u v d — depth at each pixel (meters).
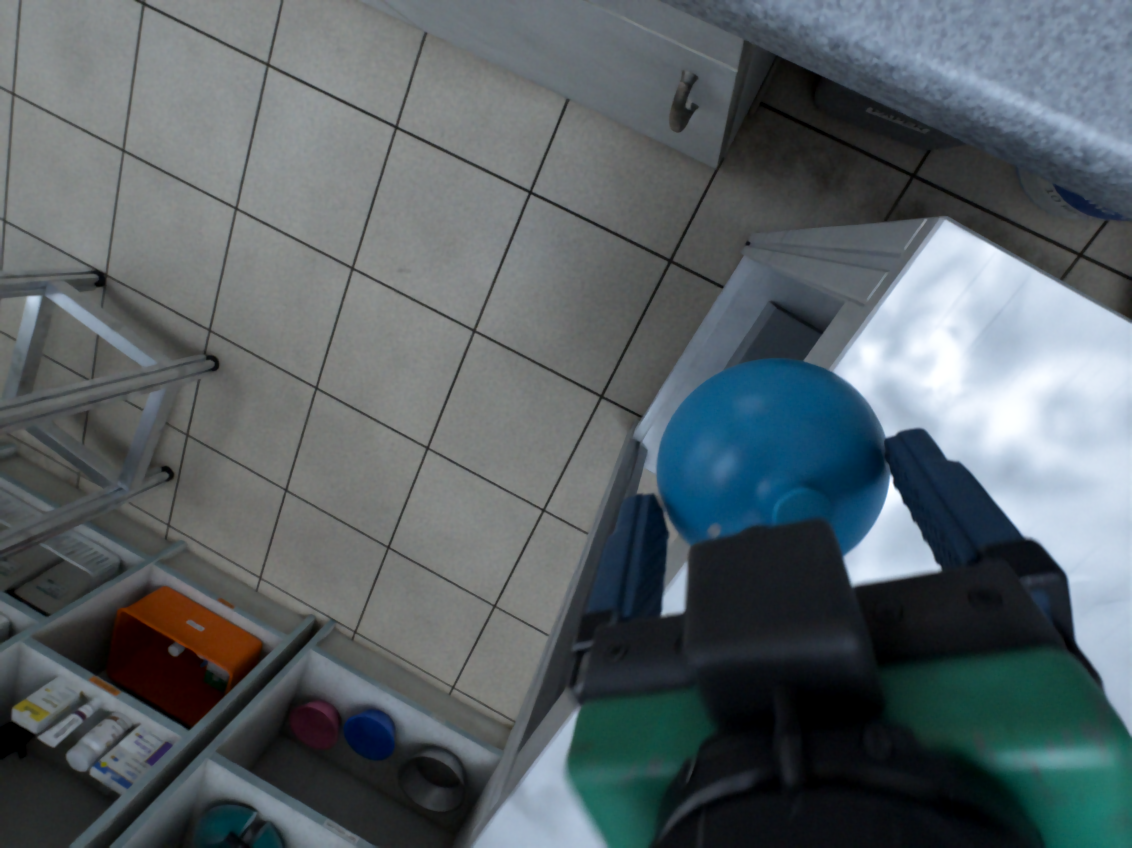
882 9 0.201
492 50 0.816
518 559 1.368
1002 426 0.232
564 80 0.774
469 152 1.121
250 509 1.504
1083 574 0.241
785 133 0.995
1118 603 0.242
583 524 1.301
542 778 0.342
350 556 1.475
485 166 1.122
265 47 1.148
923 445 0.149
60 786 1.277
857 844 0.060
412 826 1.510
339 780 1.532
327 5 1.099
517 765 0.389
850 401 0.167
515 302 1.188
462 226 1.166
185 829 1.223
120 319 1.420
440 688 1.538
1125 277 0.949
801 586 0.087
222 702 1.264
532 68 0.804
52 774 1.289
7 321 1.502
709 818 0.070
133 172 1.294
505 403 1.257
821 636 0.078
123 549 1.496
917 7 0.198
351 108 1.146
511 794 0.352
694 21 0.328
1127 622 0.243
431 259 1.200
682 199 1.062
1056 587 0.100
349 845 1.123
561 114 1.067
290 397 1.376
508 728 1.527
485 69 1.071
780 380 0.168
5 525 1.508
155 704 1.462
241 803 1.160
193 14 1.161
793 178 1.012
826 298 0.919
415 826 1.513
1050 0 0.190
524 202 1.126
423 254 1.201
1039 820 0.076
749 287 0.940
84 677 1.193
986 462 0.237
